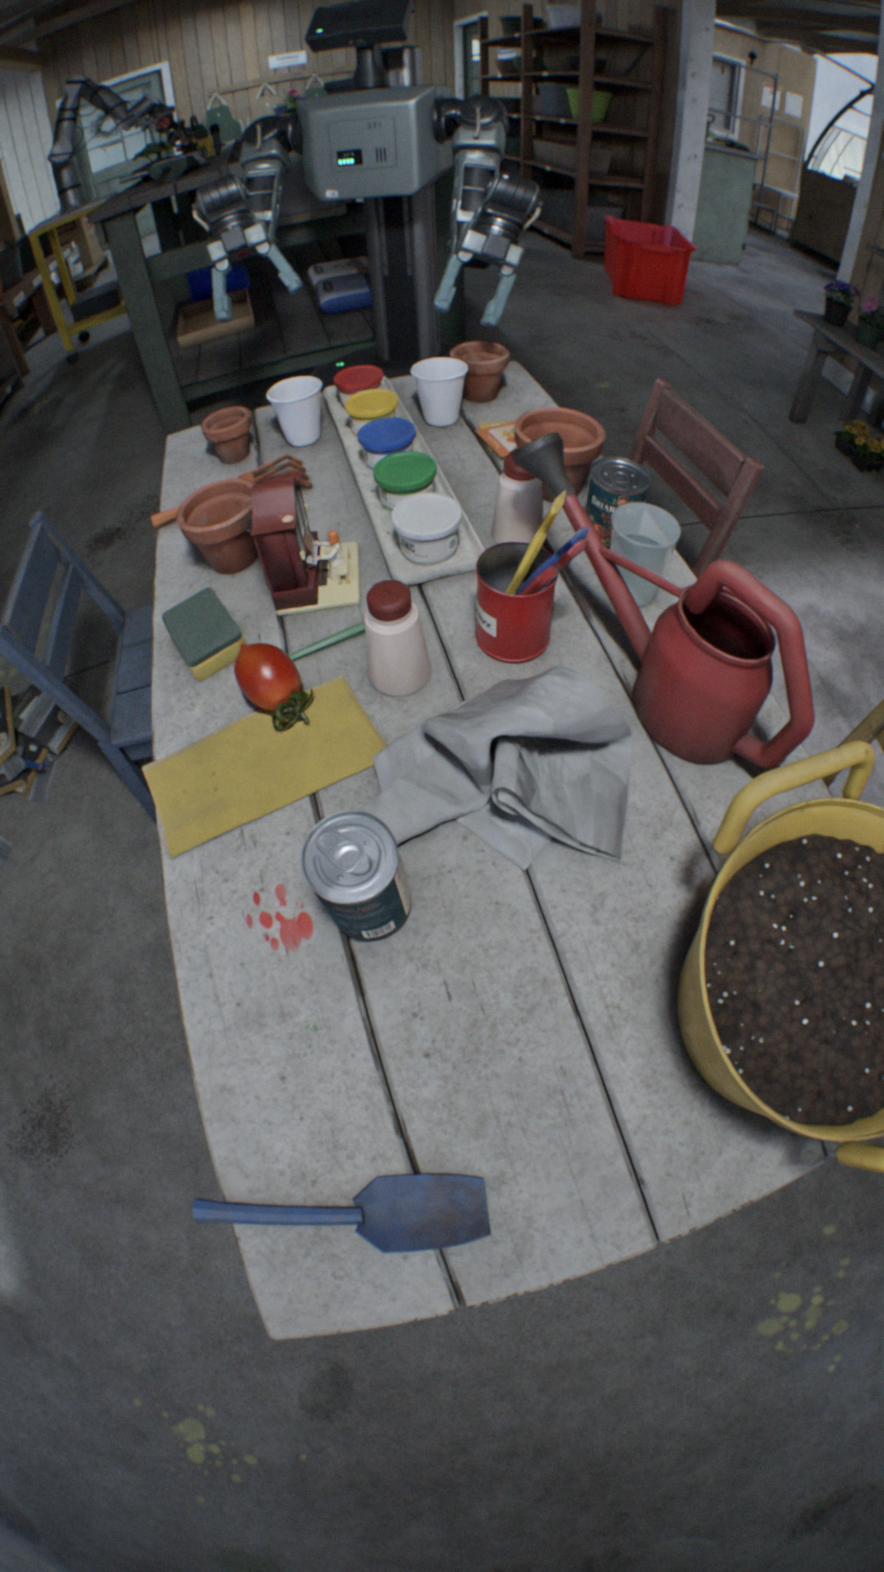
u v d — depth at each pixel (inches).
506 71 92.93
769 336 90.85
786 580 56.23
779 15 59.57
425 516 26.58
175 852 21.25
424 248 46.27
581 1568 15.20
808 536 59.88
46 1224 29.27
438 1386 25.47
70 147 56.02
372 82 27.47
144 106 55.11
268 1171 16.19
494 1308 28.42
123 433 74.57
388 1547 17.10
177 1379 24.34
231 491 27.17
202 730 23.95
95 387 85.57
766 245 141.23
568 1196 15.80
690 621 22.38
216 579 28.16
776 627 17.13
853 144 122.17
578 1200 15.72
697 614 21.99
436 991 19.09
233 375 67.29
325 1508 19.16
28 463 74.06
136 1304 27.13
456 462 32.16
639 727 23.63
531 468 21.89
